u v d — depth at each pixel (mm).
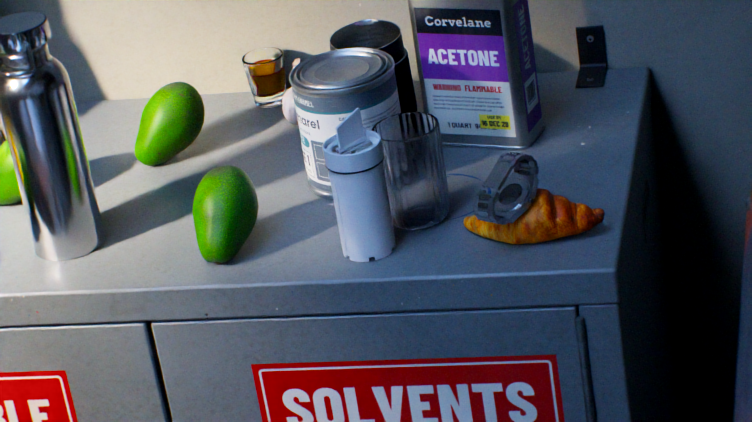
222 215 2083
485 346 2048
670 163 2433
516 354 2046
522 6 2191
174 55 2479
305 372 2098
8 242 2217
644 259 2246
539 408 2070
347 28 2320
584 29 2370
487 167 2209
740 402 1220
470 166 2216
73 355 2137
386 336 2062
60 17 2482
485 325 2037
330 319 2064
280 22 2435
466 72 2214
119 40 2482
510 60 2188
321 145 2169
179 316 2091
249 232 2109
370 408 2104
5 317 2128
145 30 2470
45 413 2177
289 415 2125
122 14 2466
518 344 2040
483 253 2045
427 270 2032
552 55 2396
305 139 2186
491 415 2083
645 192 2284
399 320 2051
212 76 2483
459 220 2113
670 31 2357
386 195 2053
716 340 2531
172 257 2133
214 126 2402
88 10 2471
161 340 2110
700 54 2364
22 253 2190
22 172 2125
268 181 2255
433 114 2256
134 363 2129
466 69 2213
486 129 2237
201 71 2483
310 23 2429
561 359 2040
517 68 2195
